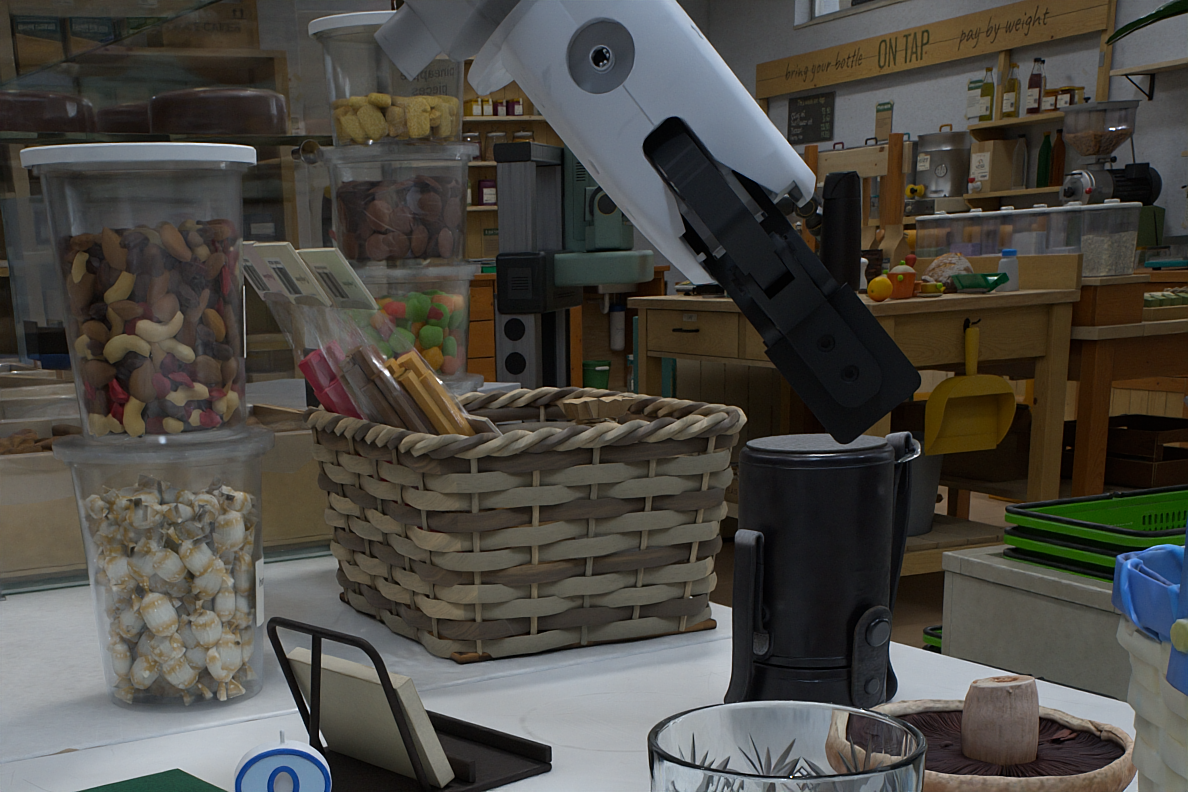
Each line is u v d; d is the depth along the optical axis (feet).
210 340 2.752
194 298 2.710
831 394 1.723
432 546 3.084
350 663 2.393
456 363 3.922
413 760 2.330
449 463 3.003
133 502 2.786
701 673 3.006
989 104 26.893
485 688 2.957
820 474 2.542
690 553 3.255
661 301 17.372
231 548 2.857
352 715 2.437
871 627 2.593
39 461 3.980
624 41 1.674
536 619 3.156
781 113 33.518
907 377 1.707
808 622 2.605
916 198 28.254
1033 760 2.169
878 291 14.136
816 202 15.419
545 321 16.709
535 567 3.108
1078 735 2.262
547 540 3.099
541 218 16.491
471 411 3.820
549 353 16.781
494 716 2.777
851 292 1.695
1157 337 15.070
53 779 2.524
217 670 2.883
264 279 3.376
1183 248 24.268
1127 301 14.800
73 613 3.710
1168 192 24.478
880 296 14.157
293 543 4.350
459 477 3.003
